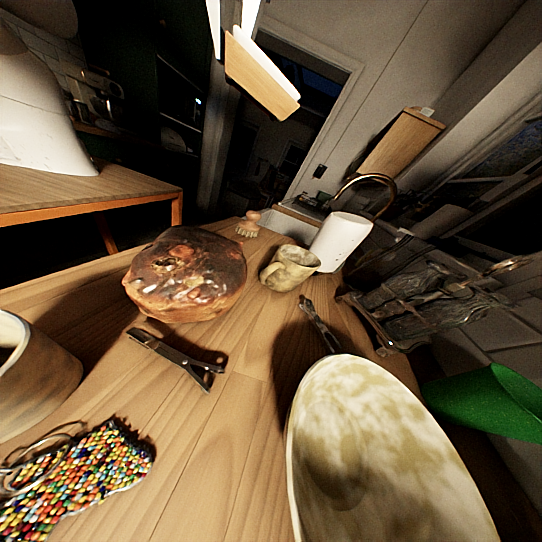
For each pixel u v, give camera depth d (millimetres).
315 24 1111
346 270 504
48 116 305
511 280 270
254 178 5587
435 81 1163
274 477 115
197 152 1794
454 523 99
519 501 157
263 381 164
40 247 1022
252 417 138
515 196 507
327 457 129
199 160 1845
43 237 1090
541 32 610
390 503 113
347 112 1363
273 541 96
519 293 249
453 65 1104
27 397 76
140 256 150
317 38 1148
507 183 534
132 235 1434
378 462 133
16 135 299
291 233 1114
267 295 274
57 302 157
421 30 1043
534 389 178
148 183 504
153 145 1284
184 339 170
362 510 110
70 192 312
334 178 1712
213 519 95
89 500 84
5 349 102
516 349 220
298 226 1067
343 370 166
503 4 934
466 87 910
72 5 272
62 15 267
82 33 1025
